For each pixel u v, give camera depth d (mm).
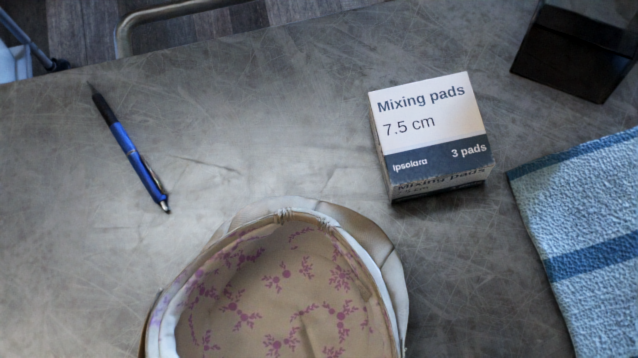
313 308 505
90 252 537
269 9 1646
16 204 554
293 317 502
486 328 498
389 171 490
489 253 516
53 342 515
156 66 588
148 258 532
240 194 545
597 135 542
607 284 499
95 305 523
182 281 460
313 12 1635
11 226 548
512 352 492
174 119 570
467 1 590
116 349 510
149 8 640
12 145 572
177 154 560
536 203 521
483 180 521
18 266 537
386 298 454
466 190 534
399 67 573
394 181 487
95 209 548
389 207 533
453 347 495
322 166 548
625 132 536
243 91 575
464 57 572
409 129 500
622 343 485
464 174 496
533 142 543
